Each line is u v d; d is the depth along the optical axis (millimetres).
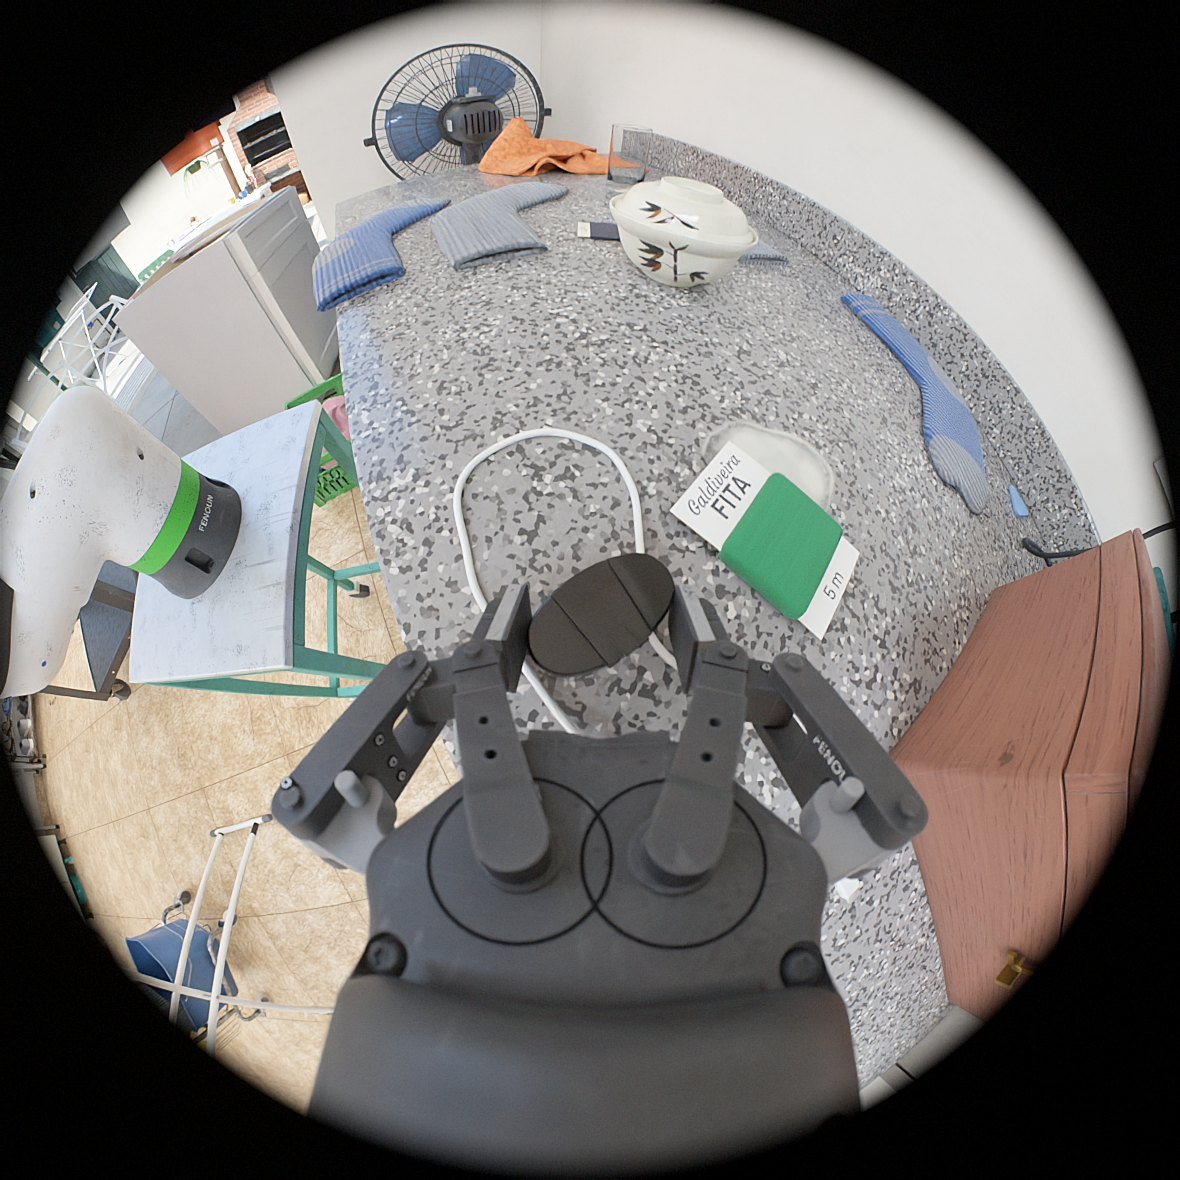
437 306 215
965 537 185
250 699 918
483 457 171
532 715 141
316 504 1106
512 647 112
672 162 367
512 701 142
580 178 342
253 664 272
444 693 94
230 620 282
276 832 794
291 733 904
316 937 685
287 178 1988
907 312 248
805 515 159
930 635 160
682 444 183
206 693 899
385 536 160
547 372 194
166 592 282
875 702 148
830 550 155
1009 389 181
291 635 296
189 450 1202
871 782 53
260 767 855
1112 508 110
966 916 77
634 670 148
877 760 57
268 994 530
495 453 175
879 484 188
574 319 212
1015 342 157
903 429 210
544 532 164
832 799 57
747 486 169
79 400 92
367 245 239
